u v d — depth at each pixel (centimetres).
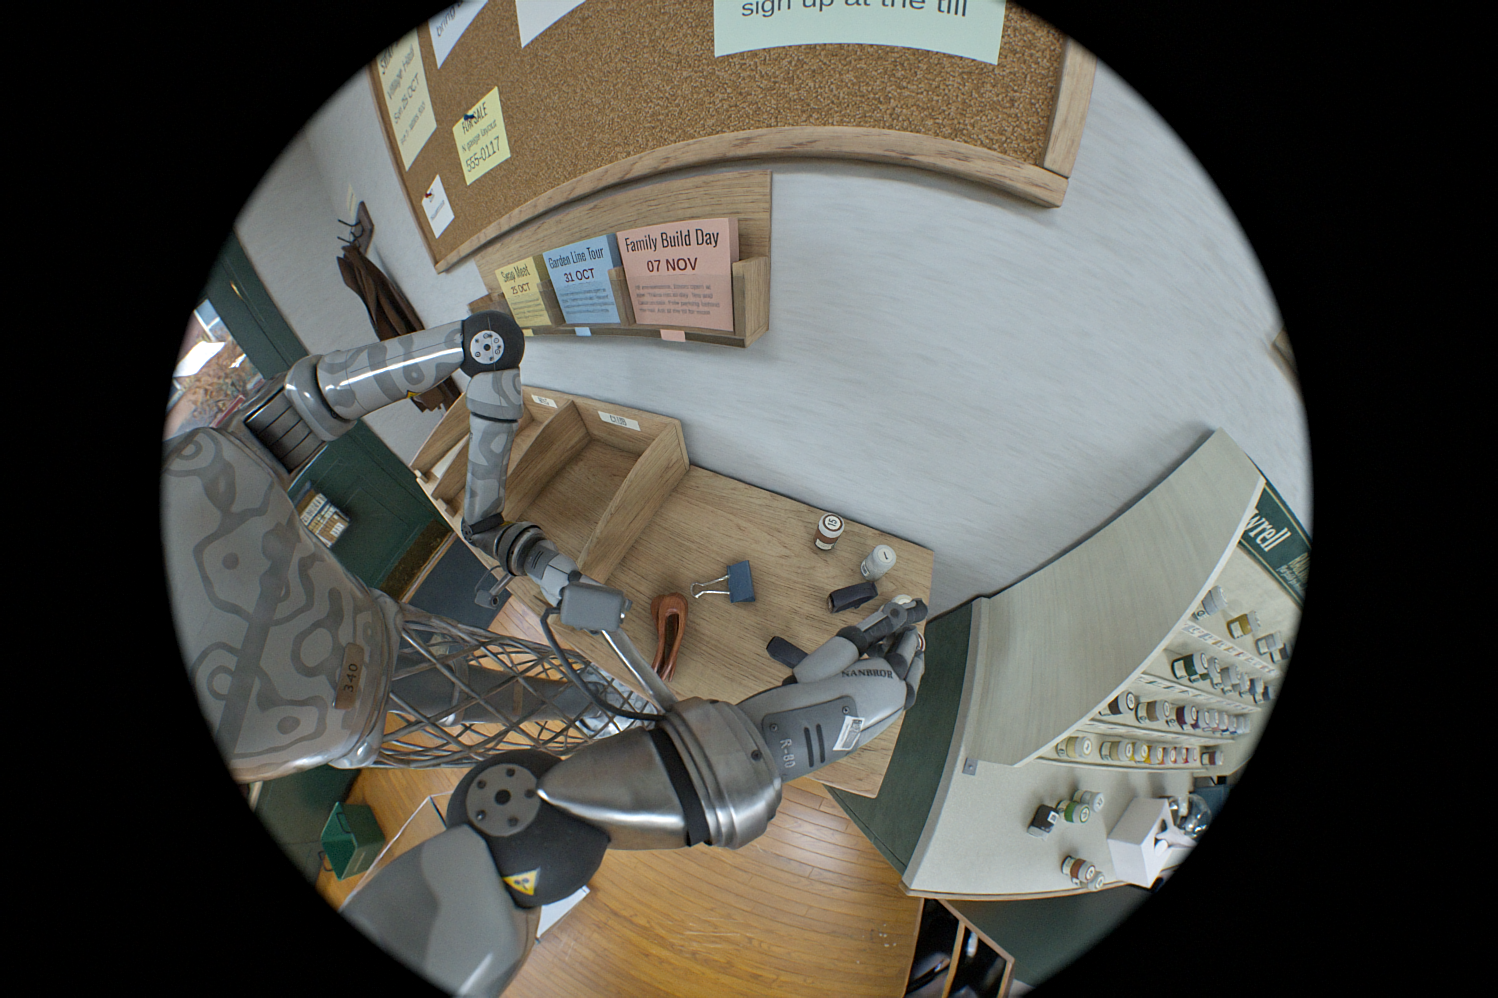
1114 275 7.8
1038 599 28.5
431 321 57.3
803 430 36.7
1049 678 20.7
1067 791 17.1
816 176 14.4
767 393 34.8
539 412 60.0
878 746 24.5
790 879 53.4
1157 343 7.9
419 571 127.2
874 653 17.2
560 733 37.5
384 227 28.7
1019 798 19.6
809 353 28.1
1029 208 8.8
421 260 36.3
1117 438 15.0
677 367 37.5
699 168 16.4
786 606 36.0
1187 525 8.9
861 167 12.6
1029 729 19.5
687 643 33.5
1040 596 28.3
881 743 24.7
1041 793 18.8
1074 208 6.7
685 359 35.9
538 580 24.7
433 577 128.4
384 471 96.3
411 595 120.1
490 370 19.9
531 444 44.0
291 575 7.0
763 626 34.6
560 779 5.5
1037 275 11.9
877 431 31.4
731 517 44.7
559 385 53.9
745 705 10.6
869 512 42.5
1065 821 13.3
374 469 90.5
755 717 9.9
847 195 14.8
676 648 30.1
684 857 60.0
